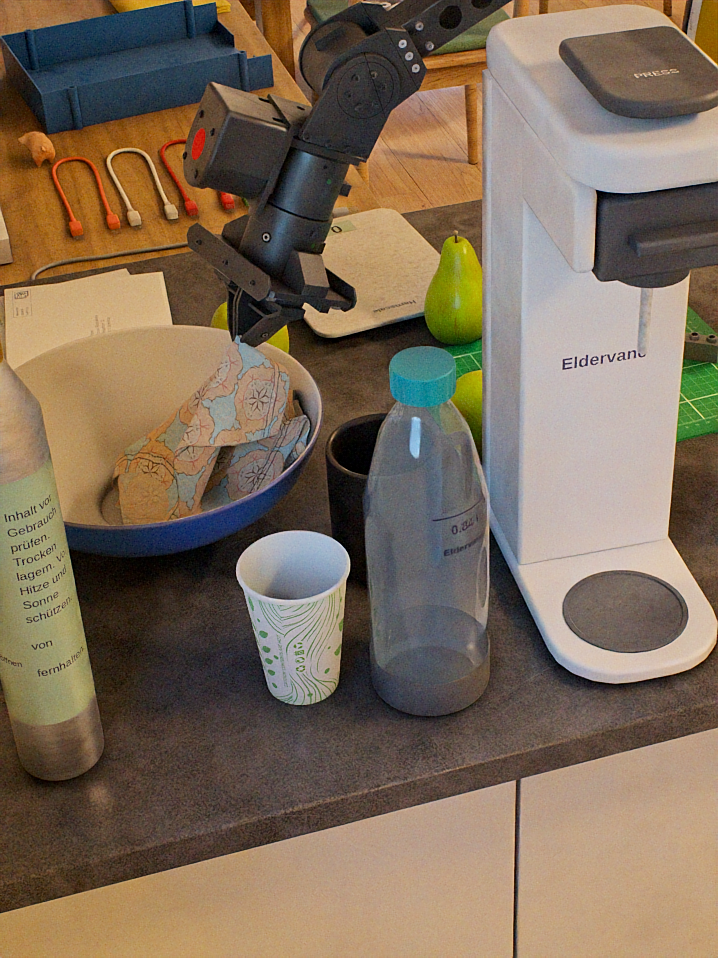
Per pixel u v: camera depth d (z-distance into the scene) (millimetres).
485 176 1193
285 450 1348
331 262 1698
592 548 1298
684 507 1374
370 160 3977
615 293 1164
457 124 4118
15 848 1108
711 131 981
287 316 1256
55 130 2357
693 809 1320
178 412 1348
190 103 2419
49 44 2538
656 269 1029
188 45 2596
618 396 1217
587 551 1299
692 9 2094
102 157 2289
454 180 3871
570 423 1222
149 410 1457
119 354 1460
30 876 1090
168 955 1234
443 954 1331
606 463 1252
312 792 1137
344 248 1720
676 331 1195
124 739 1186
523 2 3316
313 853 1218
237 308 1274
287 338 1547
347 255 1708
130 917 1199
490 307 1248
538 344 1175
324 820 1141
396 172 3919
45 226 2131
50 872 1093
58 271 2033
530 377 1190
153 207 2160
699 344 1536
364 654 1247
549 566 1292
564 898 1336
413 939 1309
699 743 1276
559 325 1169
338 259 1702
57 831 1119
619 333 1185
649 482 1272
